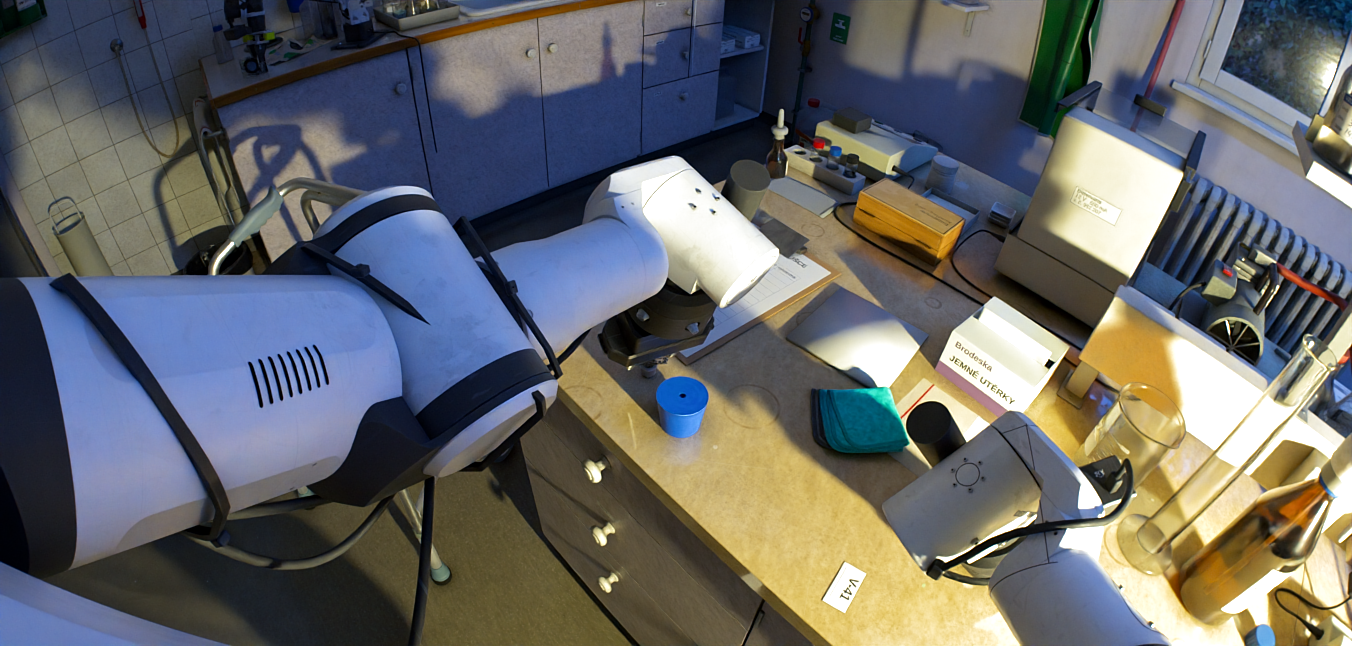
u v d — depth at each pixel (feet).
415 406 0.803
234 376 0.531
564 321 1.129
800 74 9.643
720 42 8.800
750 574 1.829
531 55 6.704
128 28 4.842
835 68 9.298
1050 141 7.127
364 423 0.718
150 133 5.650
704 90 9.148
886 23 8.229
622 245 1.266
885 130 3.958
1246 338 2.248
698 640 2.745
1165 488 2.016
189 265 5.703
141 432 0.418
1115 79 6.074
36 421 0.319
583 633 4.055
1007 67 7.142
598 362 2.495
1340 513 1.378
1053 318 2.837
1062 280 2.751
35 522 0.310
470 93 6.550
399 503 4.765
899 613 1.702
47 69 4.315
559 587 4.324
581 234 1.242
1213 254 5.585
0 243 4.040
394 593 4.148
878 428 2.209
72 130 4.872
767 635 2.104
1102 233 2.486
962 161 8.319
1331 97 4.056
